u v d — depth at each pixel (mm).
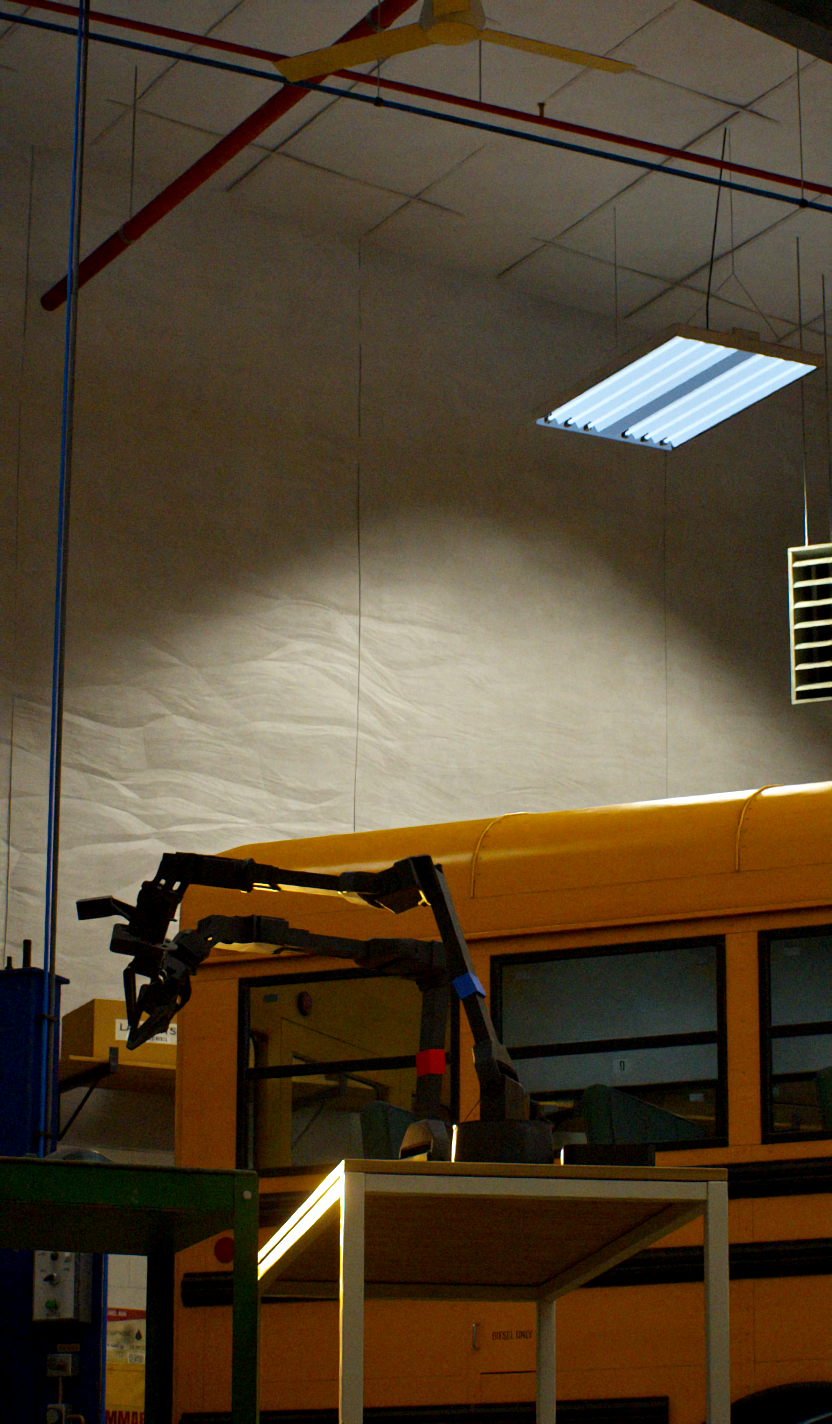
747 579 18415
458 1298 5296
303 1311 10625
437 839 10933
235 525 16986
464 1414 10302
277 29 15782
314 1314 10607
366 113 16465
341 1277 4202
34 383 16683
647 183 16899
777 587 18491
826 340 18356
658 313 18258
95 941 16132
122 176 17169
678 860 10494
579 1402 10184
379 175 17043
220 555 16921
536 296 18156
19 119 16758
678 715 17988
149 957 4689
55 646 10845
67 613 16462
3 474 16496
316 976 10882
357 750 17045
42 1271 10186
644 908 10496
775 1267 10033
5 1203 4542
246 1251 4617
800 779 18237
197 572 16837
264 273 17412
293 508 17179
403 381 17656
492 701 17451
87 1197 4571
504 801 17368
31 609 16387
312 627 17073
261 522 17094
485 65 15904
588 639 17823
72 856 16182
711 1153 10217
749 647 18290
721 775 18018
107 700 16454
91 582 16563
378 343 17642
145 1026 4943
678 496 18316
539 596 17745
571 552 17927
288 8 15601
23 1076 10486
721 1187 4293
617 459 18180
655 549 18181
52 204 16946
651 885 10505
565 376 18124
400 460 17560
